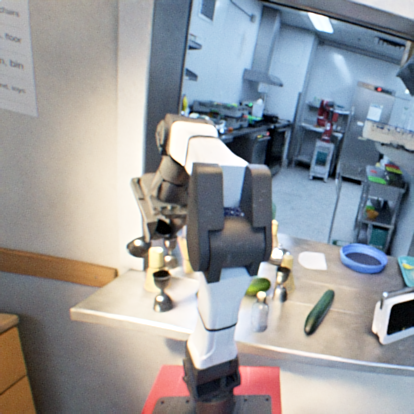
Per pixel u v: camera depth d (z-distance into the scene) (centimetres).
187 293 73.9
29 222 68.1
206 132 42.7
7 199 65.7
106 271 73.5
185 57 74.9
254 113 429.8
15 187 65.1
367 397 102.2
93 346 81.7
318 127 599.5
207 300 36.8
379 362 73.3
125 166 66.4
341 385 98.8
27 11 55.0
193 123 45.7
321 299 85.4
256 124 385.5
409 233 263.2
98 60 59.7
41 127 62.0
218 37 327.8
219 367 45.4
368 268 112.8
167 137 43.9
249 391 55.7
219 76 358.7
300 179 558.1
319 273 104.6
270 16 431.5
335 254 121.2
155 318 62.6
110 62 60.2
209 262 32.6
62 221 69.2
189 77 250.7
